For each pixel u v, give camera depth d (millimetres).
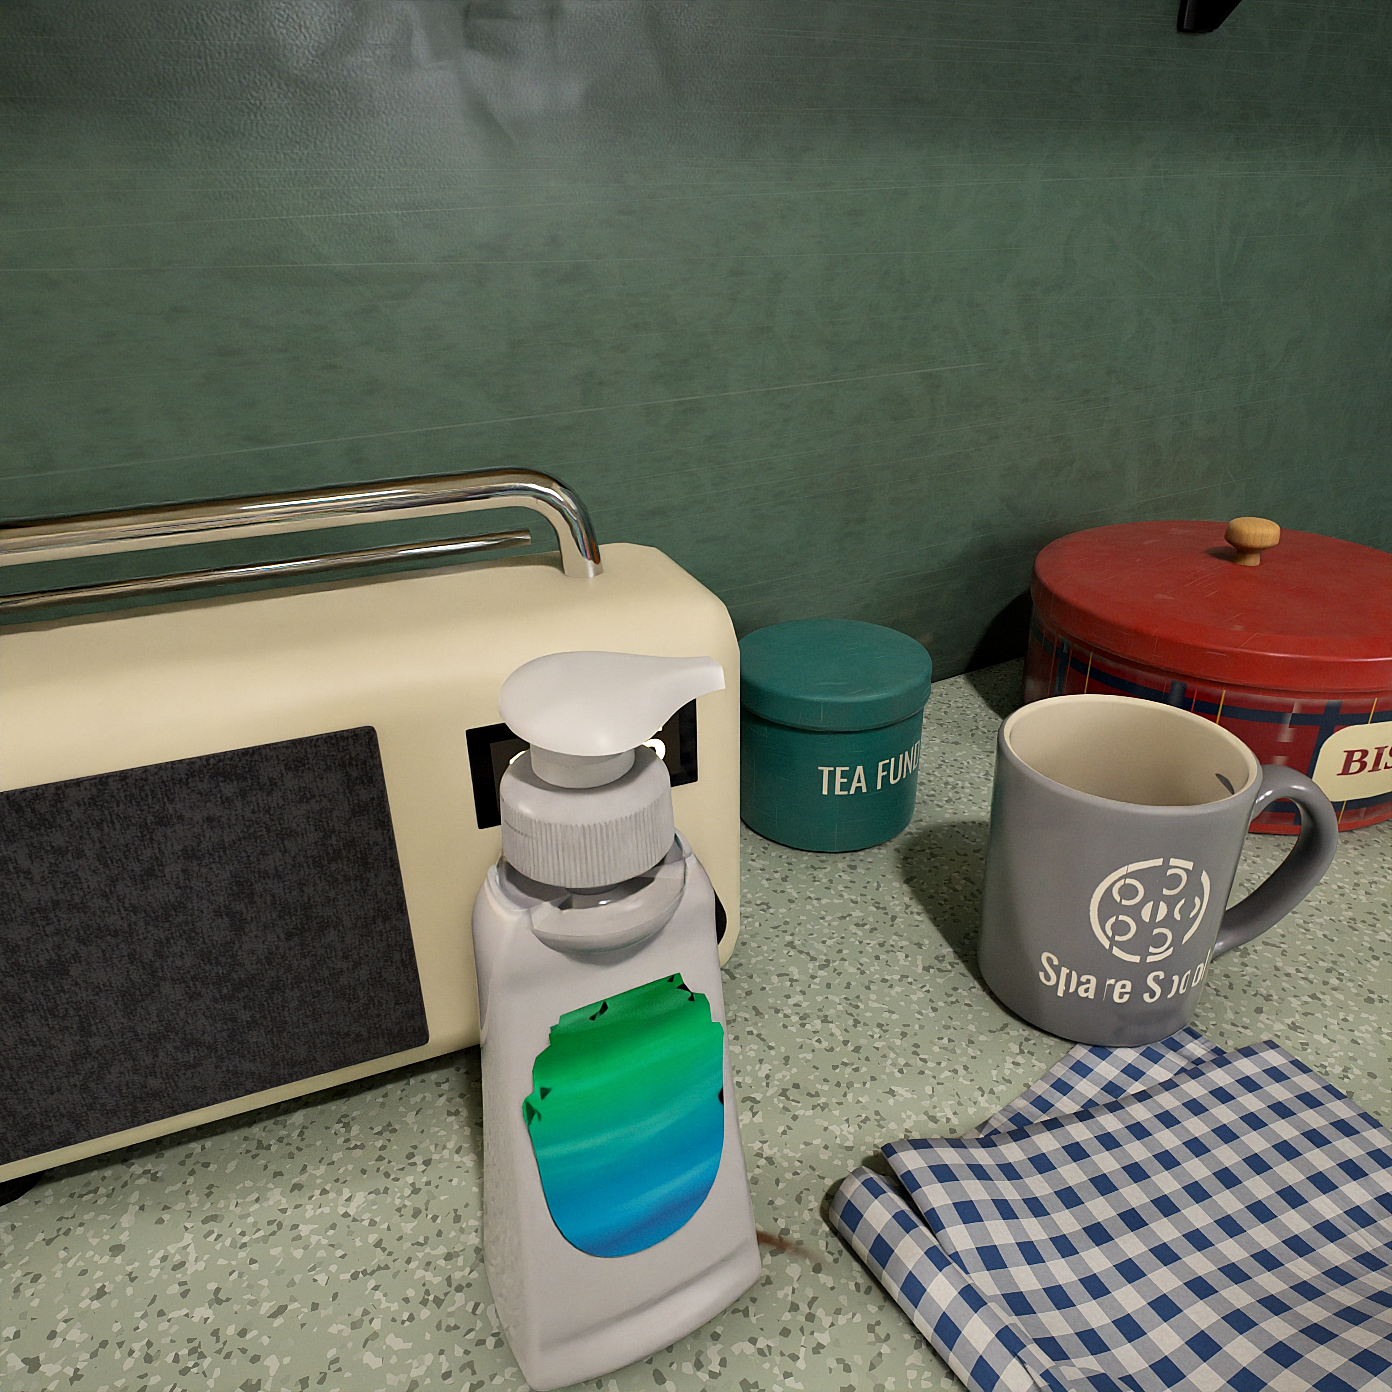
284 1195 297
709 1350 255
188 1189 300
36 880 247
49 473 348
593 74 387
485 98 372
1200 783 352
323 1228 288
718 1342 257
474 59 366
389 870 282
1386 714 427
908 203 477
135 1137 291
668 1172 237
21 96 309
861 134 452
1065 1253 272
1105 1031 336
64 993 261
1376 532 799
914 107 460
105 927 258
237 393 367
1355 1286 258
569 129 390
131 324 344
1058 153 510
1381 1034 346
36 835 243
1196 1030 349
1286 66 566
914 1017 357
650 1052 225
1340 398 708
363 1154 310
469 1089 332
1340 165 618
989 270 515
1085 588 479
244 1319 264
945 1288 252
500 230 392
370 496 279
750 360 466
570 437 437
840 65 435
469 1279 273
